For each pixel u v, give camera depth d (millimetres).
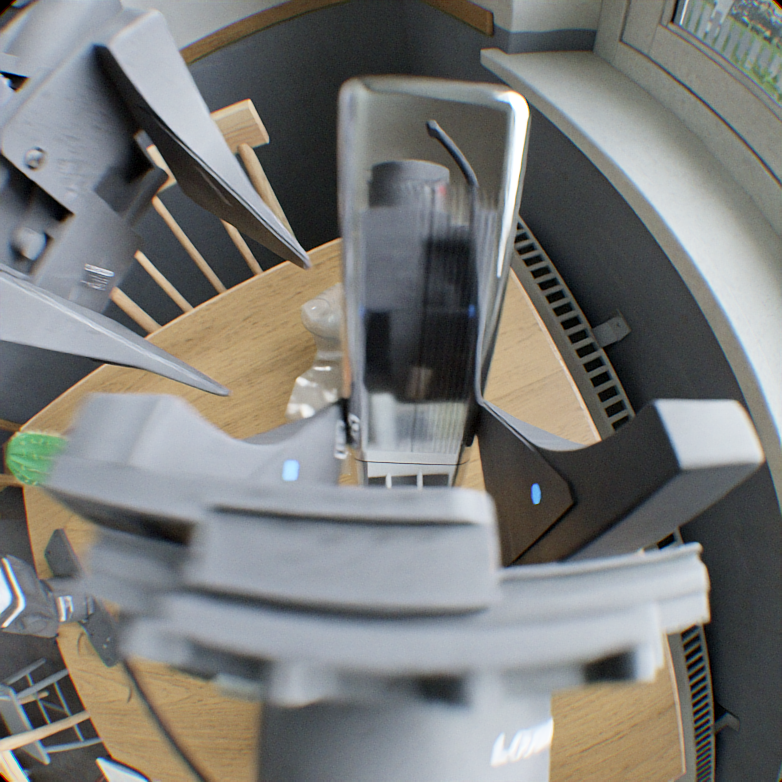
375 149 83
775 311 218
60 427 407
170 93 78
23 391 1035
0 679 978
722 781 209
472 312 110
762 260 231
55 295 92
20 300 70
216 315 404
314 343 376
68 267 102
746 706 228
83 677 305
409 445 144
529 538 87
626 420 437
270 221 126
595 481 57
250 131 403
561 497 68
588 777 214
